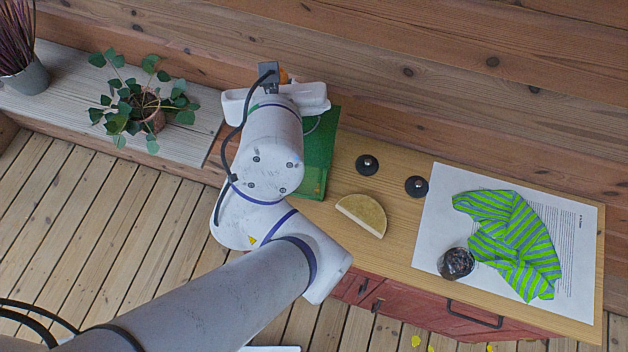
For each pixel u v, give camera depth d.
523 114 0.871
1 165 2.081
